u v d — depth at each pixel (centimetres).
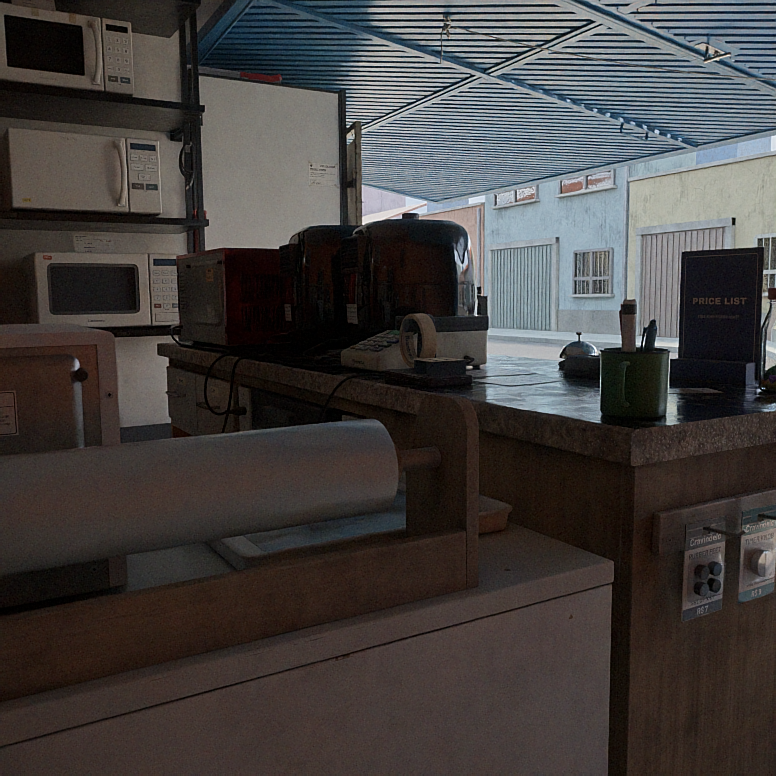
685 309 134.2
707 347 131.3
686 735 97.1
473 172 550.8
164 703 61.7
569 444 92.5
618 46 315.9
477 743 78.3
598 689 86.4
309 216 389.4
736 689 101.5
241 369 188.9
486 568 83.8
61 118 321.7
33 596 72.5
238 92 365.6
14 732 56.0
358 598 71.6
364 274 177.7
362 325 180.0
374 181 619.3
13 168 281.4
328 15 320.2
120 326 308.6
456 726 76.7
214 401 214.0
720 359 129.5
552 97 376.3
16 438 70.0
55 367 71.0
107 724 59.4
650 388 91.2
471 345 155.5
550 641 82.0
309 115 384.4
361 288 178.7
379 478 72.6
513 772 81.1
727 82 335.7
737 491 97.7
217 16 337.3
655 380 91.2
